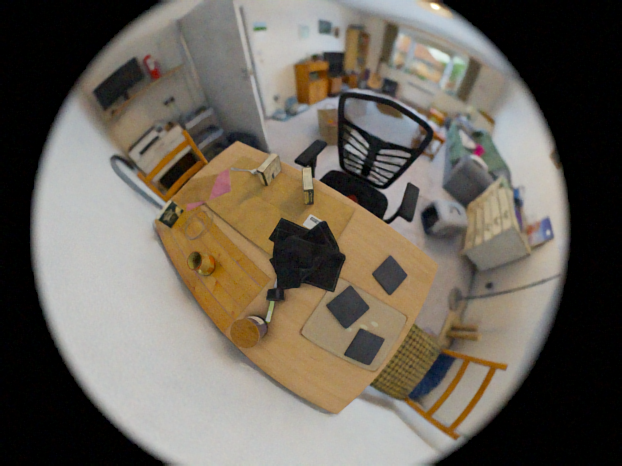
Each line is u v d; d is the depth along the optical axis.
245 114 1.321
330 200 0.572
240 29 0.428
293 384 0.334
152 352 0.155
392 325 0.385
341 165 0.989
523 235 0.345
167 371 0.146
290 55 1.460
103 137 0.375
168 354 0.187
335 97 2.489
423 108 2.364
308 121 2.068
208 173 0.693
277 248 0.478
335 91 2.338
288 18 0.795
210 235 0.548
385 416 0.317
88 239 0.146
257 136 1.578
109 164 0.401
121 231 0.320
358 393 0.300
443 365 0.578
